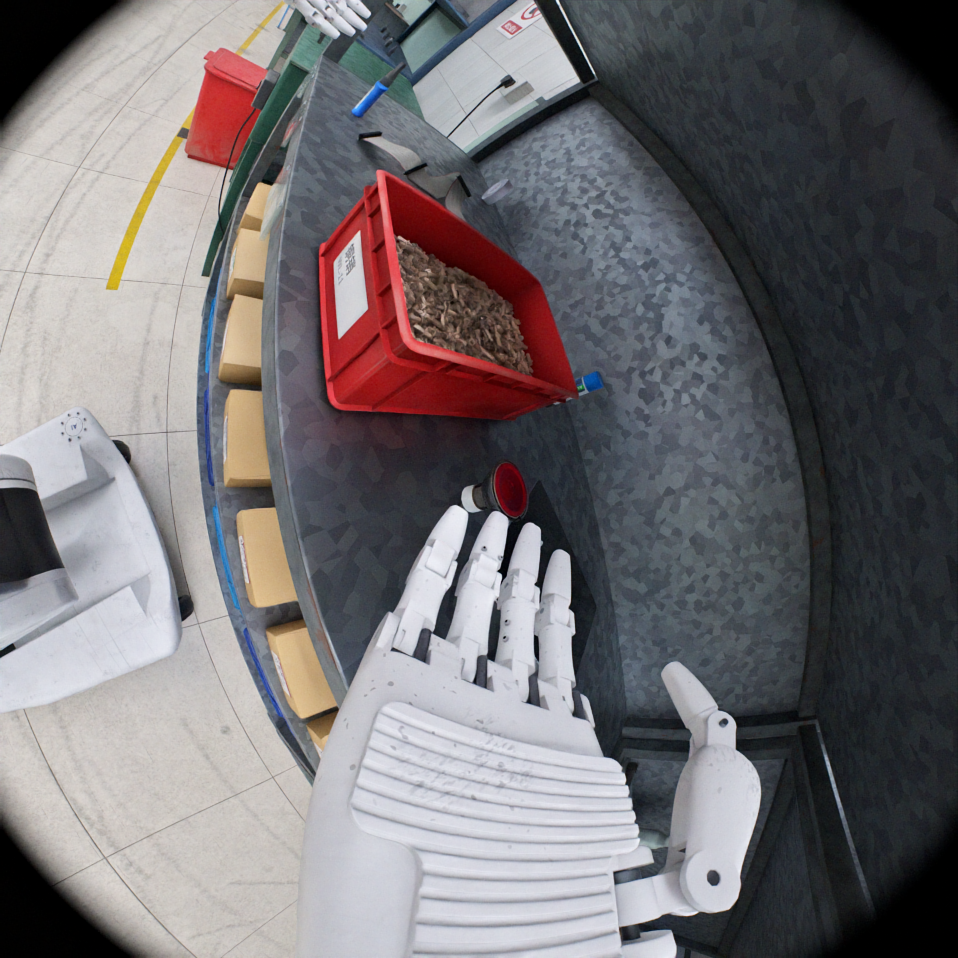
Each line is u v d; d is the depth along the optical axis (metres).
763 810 0.290
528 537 0.153
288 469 0.165
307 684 0.382
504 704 0.071
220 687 0.621
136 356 0.590
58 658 0.179
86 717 0.268
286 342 0.175
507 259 0.280
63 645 0.194
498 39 0.469
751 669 0.372
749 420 0.376
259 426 0.427
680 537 0.457
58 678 0.167
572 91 0.383
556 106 0.427
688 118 0.202
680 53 0.114
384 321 0.150
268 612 0.426
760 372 0.355
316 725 0.397
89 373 0.455
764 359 0.347
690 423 0.434
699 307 0.396
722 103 0.129
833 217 0.105
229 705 0.619
